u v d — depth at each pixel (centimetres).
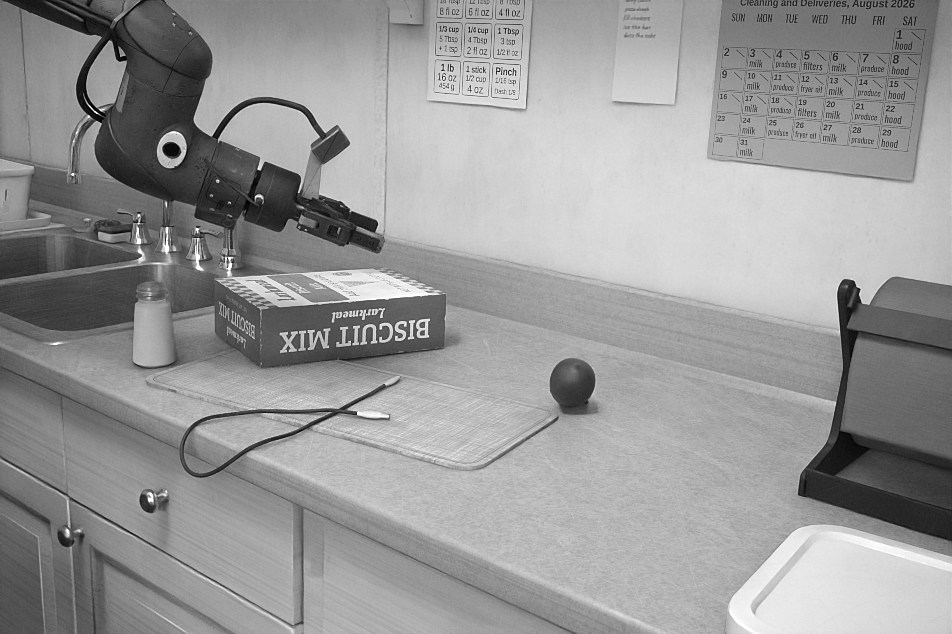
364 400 128.4
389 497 102.7
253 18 196.3
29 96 254.9
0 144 268.5
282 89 194.5
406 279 158.6
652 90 144.2
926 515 99.2
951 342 98.2
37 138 255.9
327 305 141.2
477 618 97.1
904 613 81.5
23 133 259.1
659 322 147.8
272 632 119.1
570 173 155.9
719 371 142.9
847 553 90.9
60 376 136.5
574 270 158.5
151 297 136.5
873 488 102.3
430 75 170.0
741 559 93.2
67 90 243.2
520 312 163.8
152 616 136.3
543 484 107.3
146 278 199.2
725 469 113.1
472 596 97.1
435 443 115.7
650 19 142.8
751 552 94.6
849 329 103.9
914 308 102.8
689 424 126.2
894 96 123.8
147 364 137.7
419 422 121.8
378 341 146.5
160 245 208.4
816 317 135.0
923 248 124.9
